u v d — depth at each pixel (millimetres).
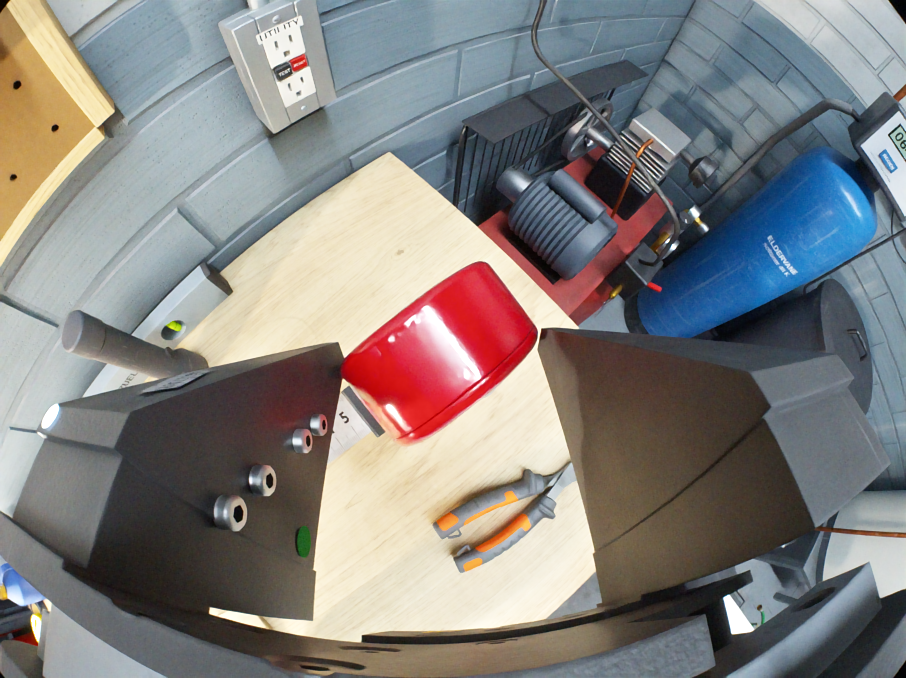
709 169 509
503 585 309
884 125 181
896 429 566
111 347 199
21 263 137
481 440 352
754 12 388
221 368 62
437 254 406
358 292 388
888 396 591
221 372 56
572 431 90
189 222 295
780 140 592
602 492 69
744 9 406
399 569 309
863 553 492
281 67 197
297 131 314
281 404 69
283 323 372
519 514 332
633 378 57
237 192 318
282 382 71
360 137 391
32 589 169
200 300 339
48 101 77
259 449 57
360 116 360
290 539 62
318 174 398
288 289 384
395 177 436
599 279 712
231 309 373
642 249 634
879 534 431
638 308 1279
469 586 308
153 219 253
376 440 345
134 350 229
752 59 514
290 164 346
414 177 438
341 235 407
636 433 55
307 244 401
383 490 332
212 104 212
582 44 491
